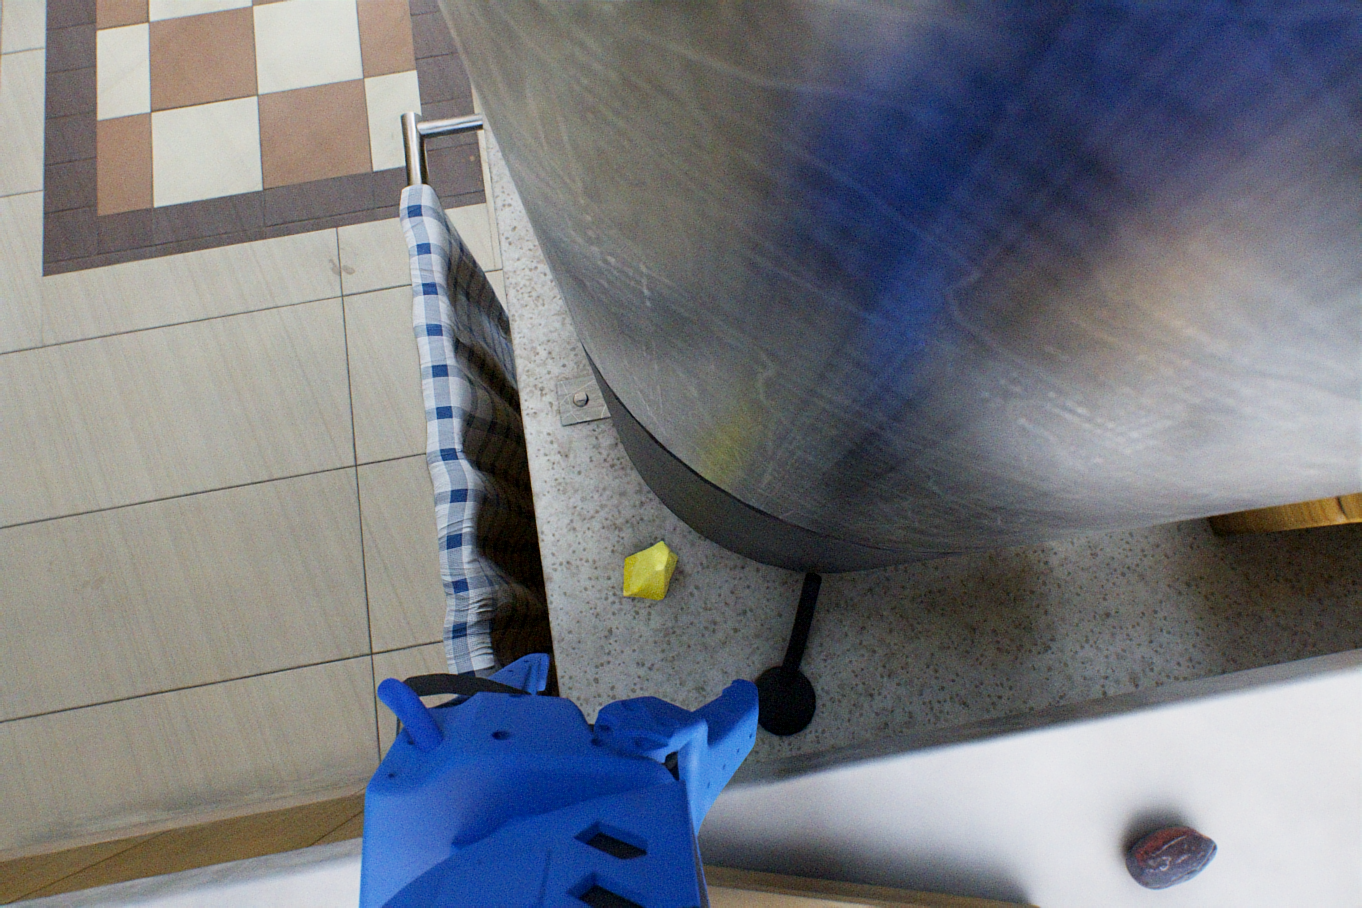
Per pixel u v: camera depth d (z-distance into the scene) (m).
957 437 0.087
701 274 0.081
